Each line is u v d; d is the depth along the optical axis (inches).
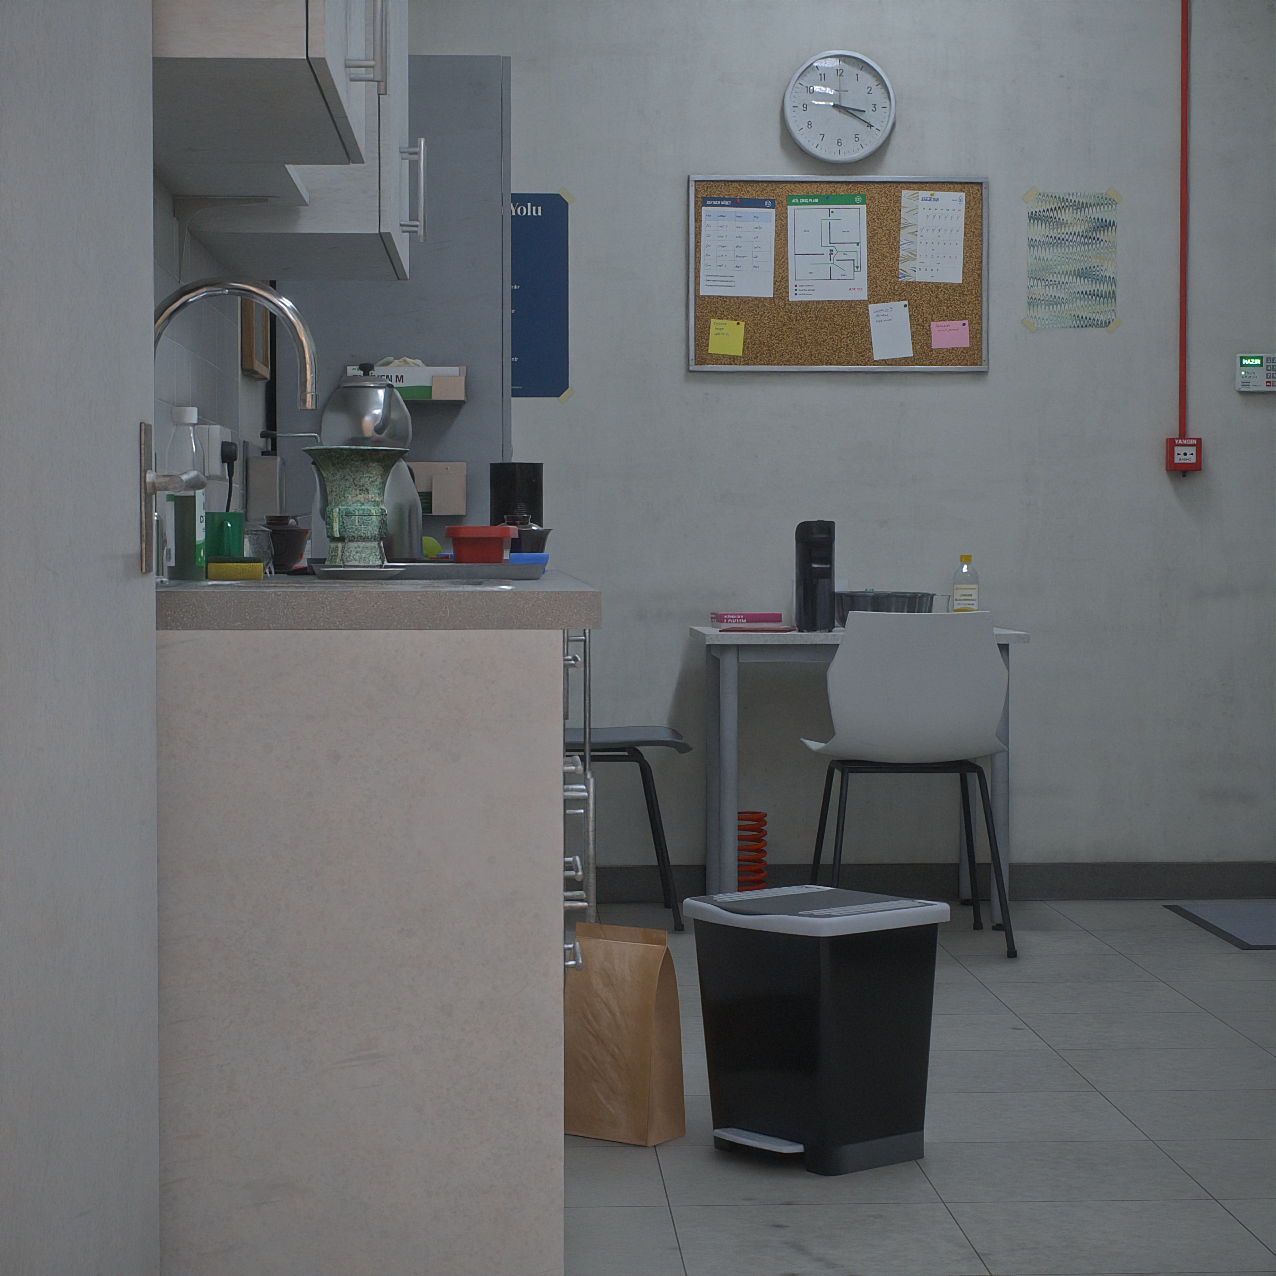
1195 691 293.49
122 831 104.28
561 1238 114.36
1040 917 279.24
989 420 291.46
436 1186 114.03
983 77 290.25
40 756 90.32
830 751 255.16
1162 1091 190.37
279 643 112.99
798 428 290.49
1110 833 293.53
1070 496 292.15
